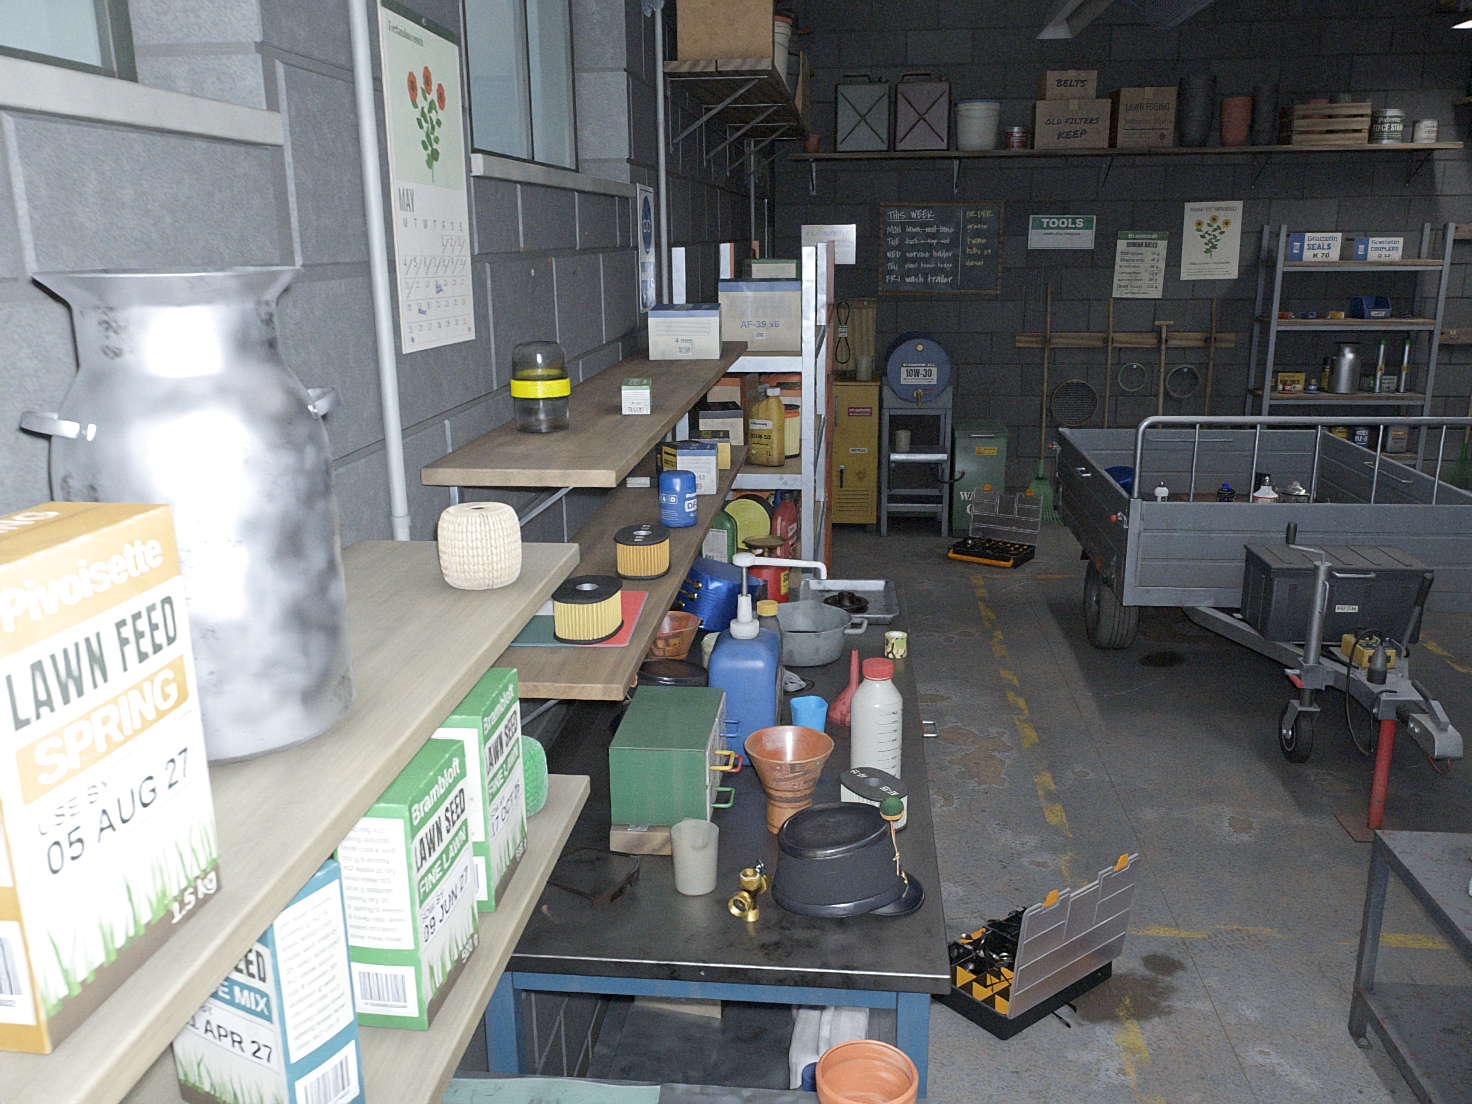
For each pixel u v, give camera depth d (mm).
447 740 983
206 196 1006
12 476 780
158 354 699
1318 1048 2783
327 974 794
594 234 2473
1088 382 7664
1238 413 7619
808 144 7262
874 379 7455
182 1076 843
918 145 7175
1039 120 7002
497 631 1002
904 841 1954
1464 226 7171
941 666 5247
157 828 549
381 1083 865
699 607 2893
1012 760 4310
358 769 745
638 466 3011
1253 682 5023
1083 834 3778
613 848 1923
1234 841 3725
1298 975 3055
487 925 1062
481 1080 1454
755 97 3884
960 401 7777
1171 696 4883
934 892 1802
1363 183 7204
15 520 528
